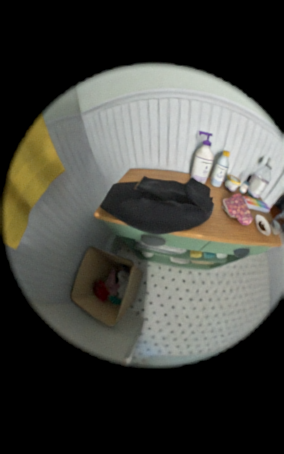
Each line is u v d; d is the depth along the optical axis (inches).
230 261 19.30
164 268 34.09
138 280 25.33
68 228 15.13
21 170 3.01
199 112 7.92
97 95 6.35
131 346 6.35
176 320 20.97
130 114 10.08
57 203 11.94
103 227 27.82
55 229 11.96
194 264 31.13
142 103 8.33
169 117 9.86
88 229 21.37
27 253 5.76
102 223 27.08
